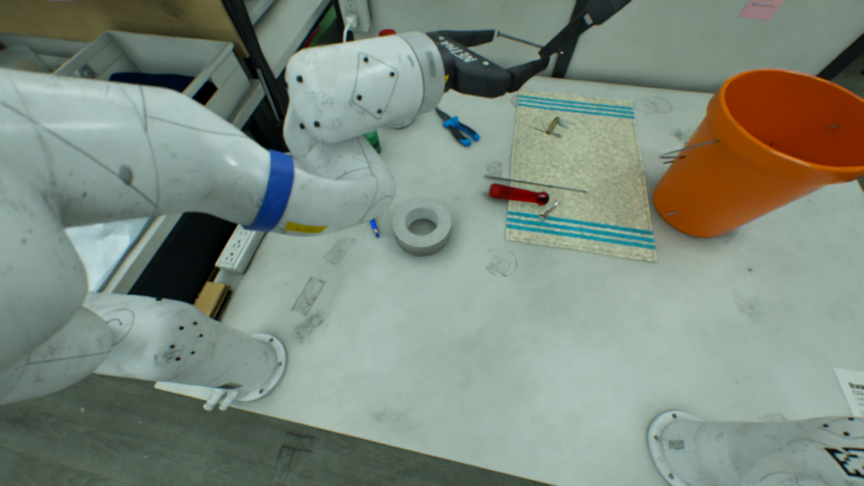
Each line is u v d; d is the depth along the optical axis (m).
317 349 0.644
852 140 0.571
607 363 0.619
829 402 0.579
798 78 0.605
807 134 0.633
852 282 0.687
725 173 0.591
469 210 0.800
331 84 0.241
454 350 0.637
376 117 0.280
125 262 0.591
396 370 0.621
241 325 0.671
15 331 0.129
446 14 0.964
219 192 0.223
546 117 0.952
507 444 0.558
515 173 0.850
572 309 0.672
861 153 0.549
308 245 0.761
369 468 1.173
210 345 0.438
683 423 0.528
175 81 0.735
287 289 0.708
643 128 0.926
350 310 0.681
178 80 0.735
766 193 0.572
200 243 0.827
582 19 0.365
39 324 0.136
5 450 1.225
